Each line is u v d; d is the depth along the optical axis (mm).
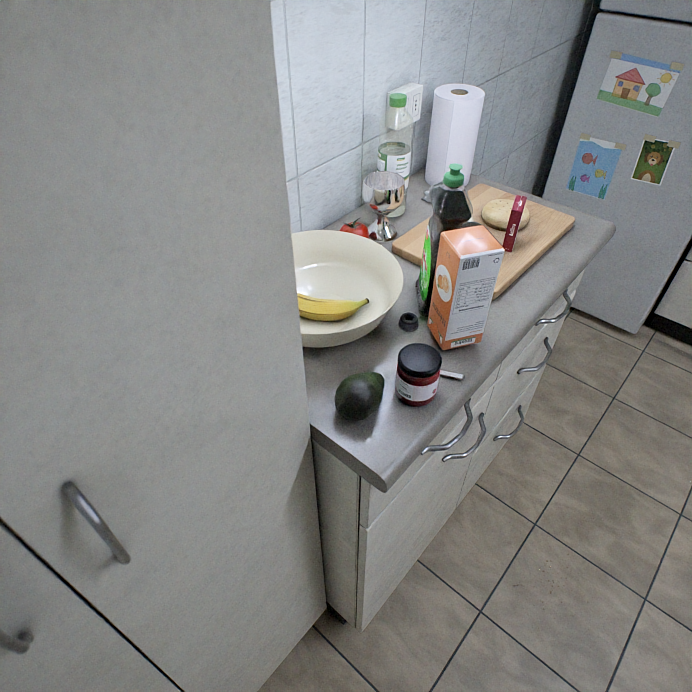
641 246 1893
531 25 1440
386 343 871
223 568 740
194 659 813
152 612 643
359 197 1190
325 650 1322
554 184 1989
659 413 1866
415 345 755
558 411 1876
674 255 1832
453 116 1134
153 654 698
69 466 427
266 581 894
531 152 1904
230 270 464
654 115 1642
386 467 697
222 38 352
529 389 1476
